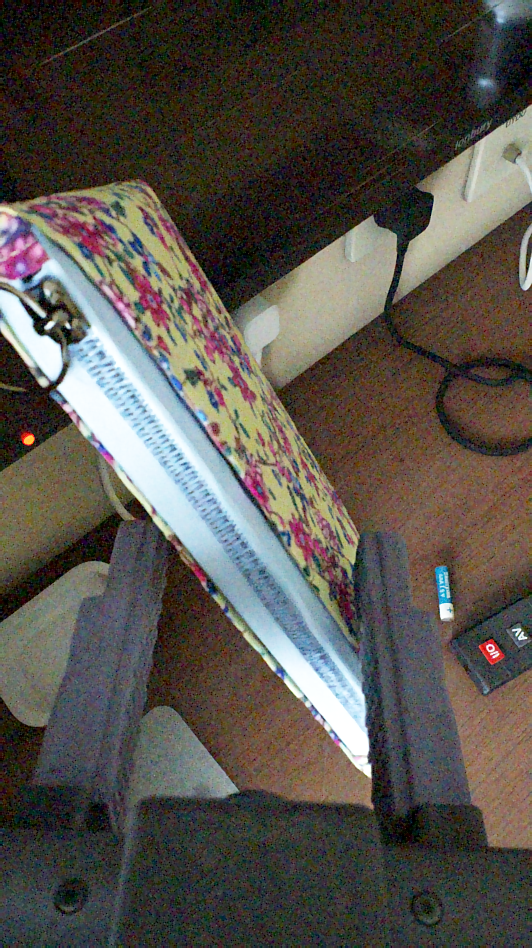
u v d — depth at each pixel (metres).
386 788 0.133
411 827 0.126
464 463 0.634
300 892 0.084
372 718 0.152
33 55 0.215
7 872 0.104
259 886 0.084
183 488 0.143
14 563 0.575
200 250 0.322
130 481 0.144
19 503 0.526
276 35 0.271
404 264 0.682
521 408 0.658
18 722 0.546
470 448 0.636
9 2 0.201
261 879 0.085
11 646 0.567
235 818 0.090
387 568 0.170
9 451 0.327
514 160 0.643
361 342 0.700
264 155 0.309
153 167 0.273
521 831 0.499
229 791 0.515
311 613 0.163
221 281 0.347
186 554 0.156
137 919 0.081
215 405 0.148
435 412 0.660
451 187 0.644
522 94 0.422
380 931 0.082
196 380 0.144
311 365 0.692
